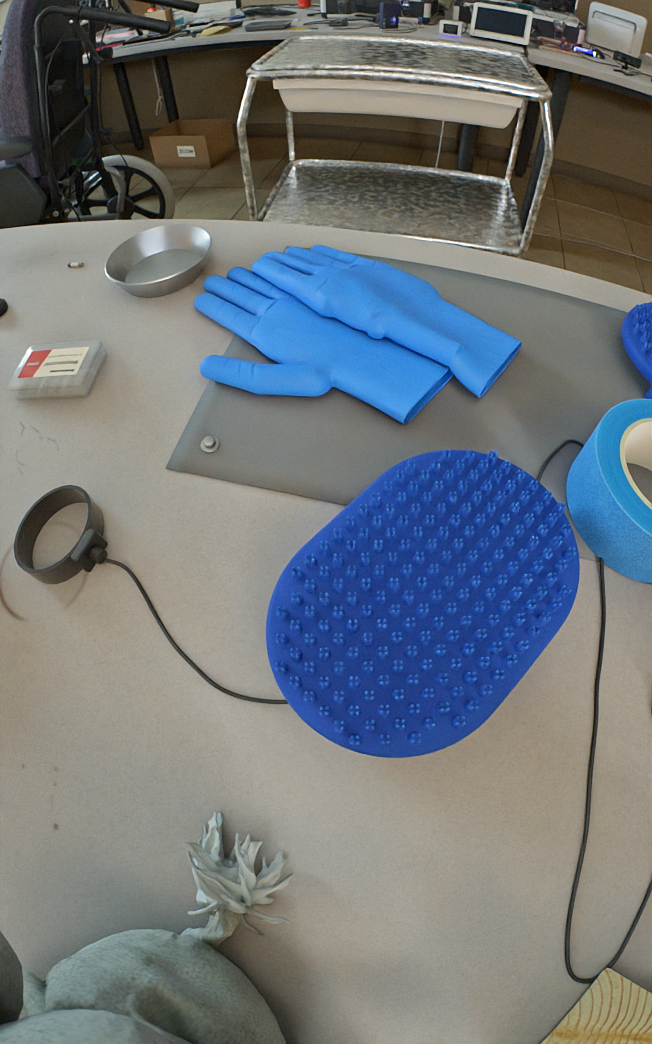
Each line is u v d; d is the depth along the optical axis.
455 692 0.237
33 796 0.240
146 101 2.063
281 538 0.311
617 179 1.897
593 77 0.972
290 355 0.358
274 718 0.263
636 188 1.897
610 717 0.254
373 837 0.233
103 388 0.374
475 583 0.261
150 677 0.273
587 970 0.190
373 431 0.343
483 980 0.194
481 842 0.229
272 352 0.363
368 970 0.200
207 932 0.199
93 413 0.363
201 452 0.339
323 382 0.346
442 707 0.234
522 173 1.922
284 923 0.213
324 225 1.079
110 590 0.297
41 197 1.007
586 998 0.178
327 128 2.096
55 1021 0.087
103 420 0.359
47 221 1.104
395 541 0.279
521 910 0.210
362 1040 0.181
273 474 0.330
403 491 0.293
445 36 1.044
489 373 0.342
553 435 0.340
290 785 0.246
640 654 0.270
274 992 0.195
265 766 0.251
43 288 0.448
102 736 0.258
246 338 0.377
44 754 0.252
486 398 0.356
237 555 0.306
